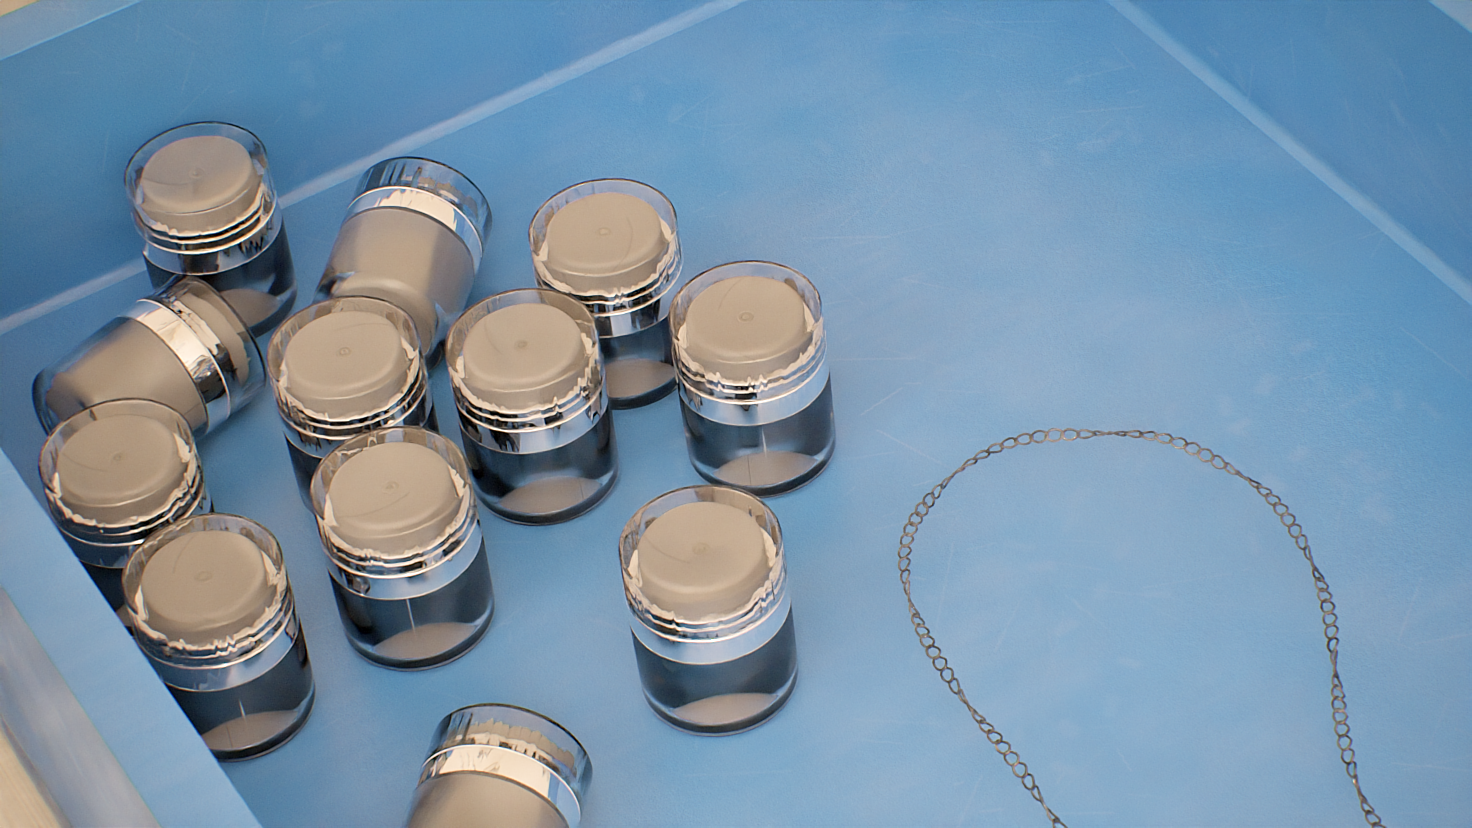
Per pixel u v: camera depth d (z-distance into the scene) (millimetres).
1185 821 1386
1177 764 1406
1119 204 1639
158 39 1610
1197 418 1539
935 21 1745
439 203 1595
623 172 1688
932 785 1410
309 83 1668
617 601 1495
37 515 1371
